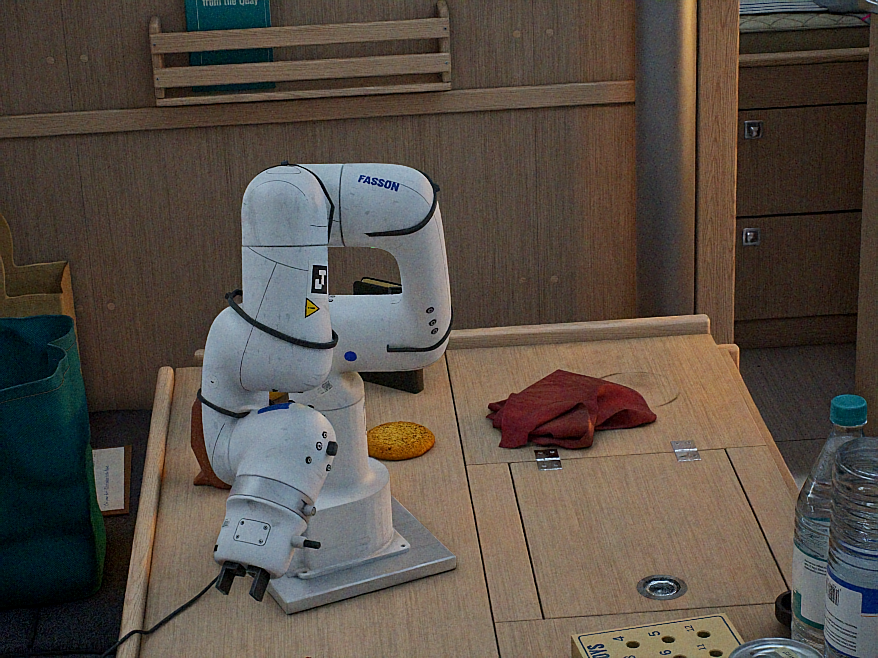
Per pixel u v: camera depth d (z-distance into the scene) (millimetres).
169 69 2986
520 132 3129
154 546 2251
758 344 4488
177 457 2456
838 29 4256
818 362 4407
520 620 2072
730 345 2761
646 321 2734
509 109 3113
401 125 3112
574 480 2355
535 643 2029
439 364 2681
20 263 3155
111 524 2862
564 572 2158
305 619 2091
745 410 2512
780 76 4240
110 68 3047
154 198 3129
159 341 3220
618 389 2547
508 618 2075
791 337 4487
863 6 3611
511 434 2456
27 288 3143
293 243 1840
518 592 2123
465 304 3231
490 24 3061
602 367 2650
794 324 4476
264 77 2999
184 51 2977
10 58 3031
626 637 1987
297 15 3036
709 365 2643
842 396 1794
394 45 3063
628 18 3072
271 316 1844
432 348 2064
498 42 3072
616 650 1966
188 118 3075
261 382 1868
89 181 3112
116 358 3226
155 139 3094
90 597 2674
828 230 4379
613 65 3098
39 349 2707
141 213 3137
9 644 2587
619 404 2537
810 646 1788
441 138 3124
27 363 2716
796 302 4438
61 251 3152
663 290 3122
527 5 3053
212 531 2277
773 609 2071
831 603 1734
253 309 1853
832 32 4256
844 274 4421
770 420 4148
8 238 3109
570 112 3122
